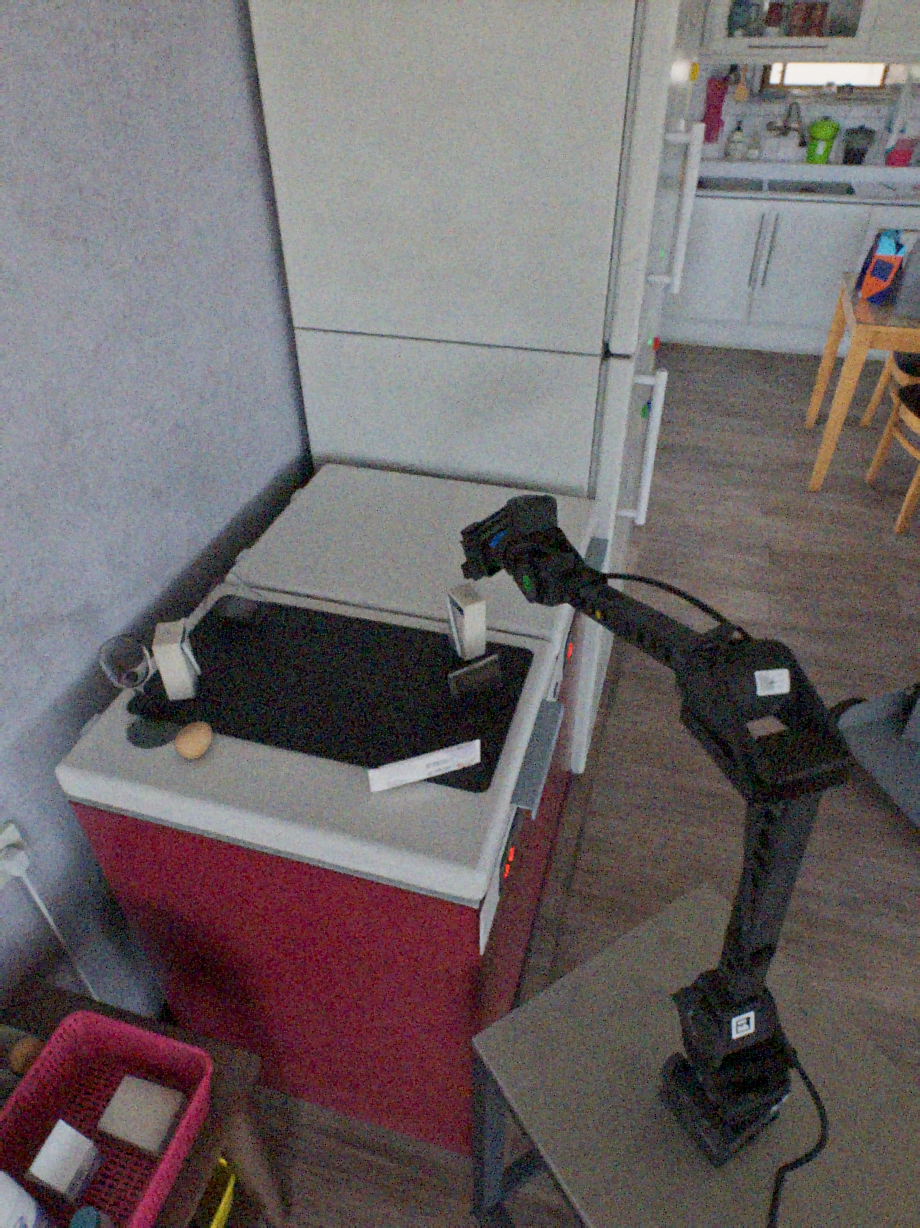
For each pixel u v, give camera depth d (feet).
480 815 3.335
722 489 11.565
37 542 3.689
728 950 2.607
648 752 7.681
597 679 6.979
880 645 8.845
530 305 4.895
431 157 4.558
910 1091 3.041
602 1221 2.739
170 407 4.468
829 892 6.486
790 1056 2.716
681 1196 2.791
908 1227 2.713
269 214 5.112
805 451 12.440
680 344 16.103
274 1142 5.150
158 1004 5.434
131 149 3.845
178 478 4.651
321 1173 5.013
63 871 4.254
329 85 4.488
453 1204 4.876
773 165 15.001
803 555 10.229
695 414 13.541
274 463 5.724
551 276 4.757
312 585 4.620
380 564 4.775
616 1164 2.869
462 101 4.345
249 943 4.026
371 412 5.667
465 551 3.847
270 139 4.754
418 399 5.499
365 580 4.650
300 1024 4.462
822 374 12.442
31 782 3.912
